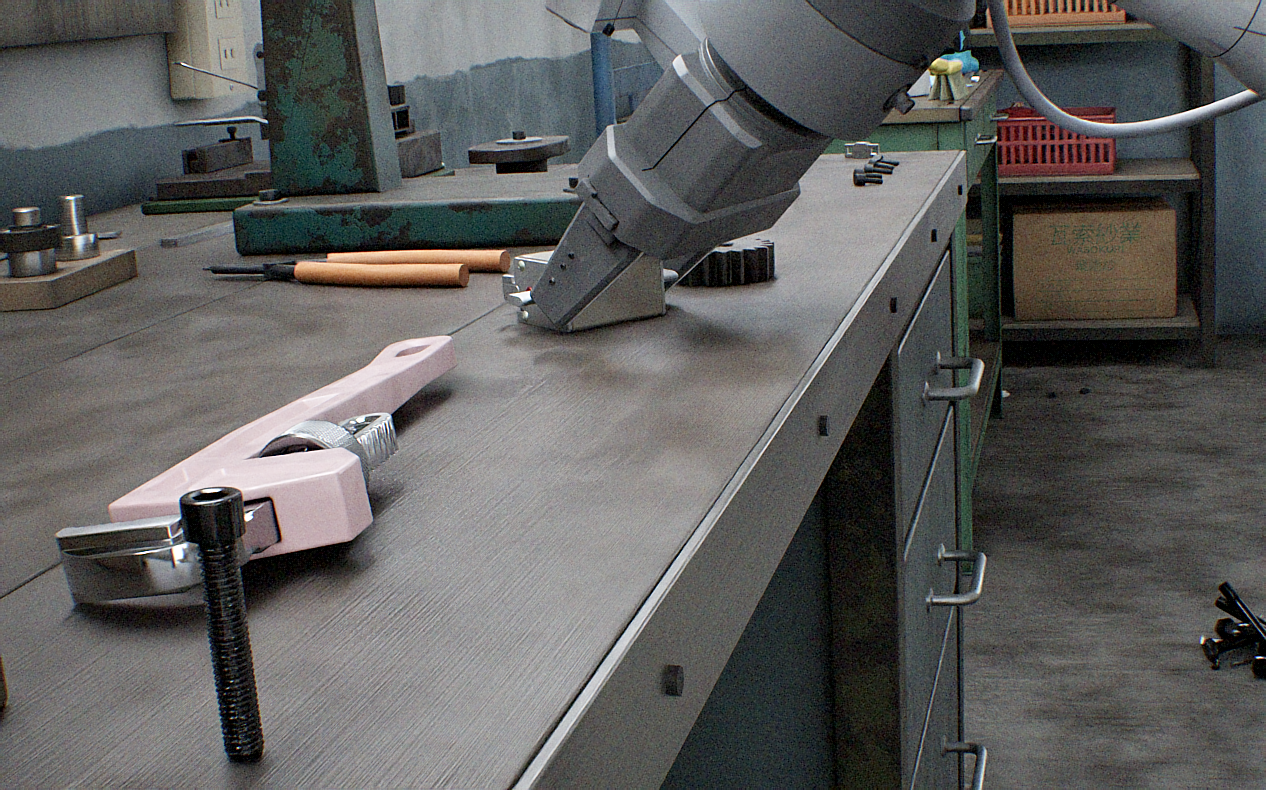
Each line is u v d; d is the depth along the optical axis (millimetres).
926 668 1217
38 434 624
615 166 690
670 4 713
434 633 399
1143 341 4814
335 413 545
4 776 331
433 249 1042
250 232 1065
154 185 1515
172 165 1546
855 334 755
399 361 627
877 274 856
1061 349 4775
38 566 466
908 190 1189
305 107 1088
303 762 332
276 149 1100
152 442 600
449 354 652
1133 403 4130
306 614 417
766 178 721
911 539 1114
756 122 687
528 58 2544
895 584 1012
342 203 1050
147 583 410
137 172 1486
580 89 2804
